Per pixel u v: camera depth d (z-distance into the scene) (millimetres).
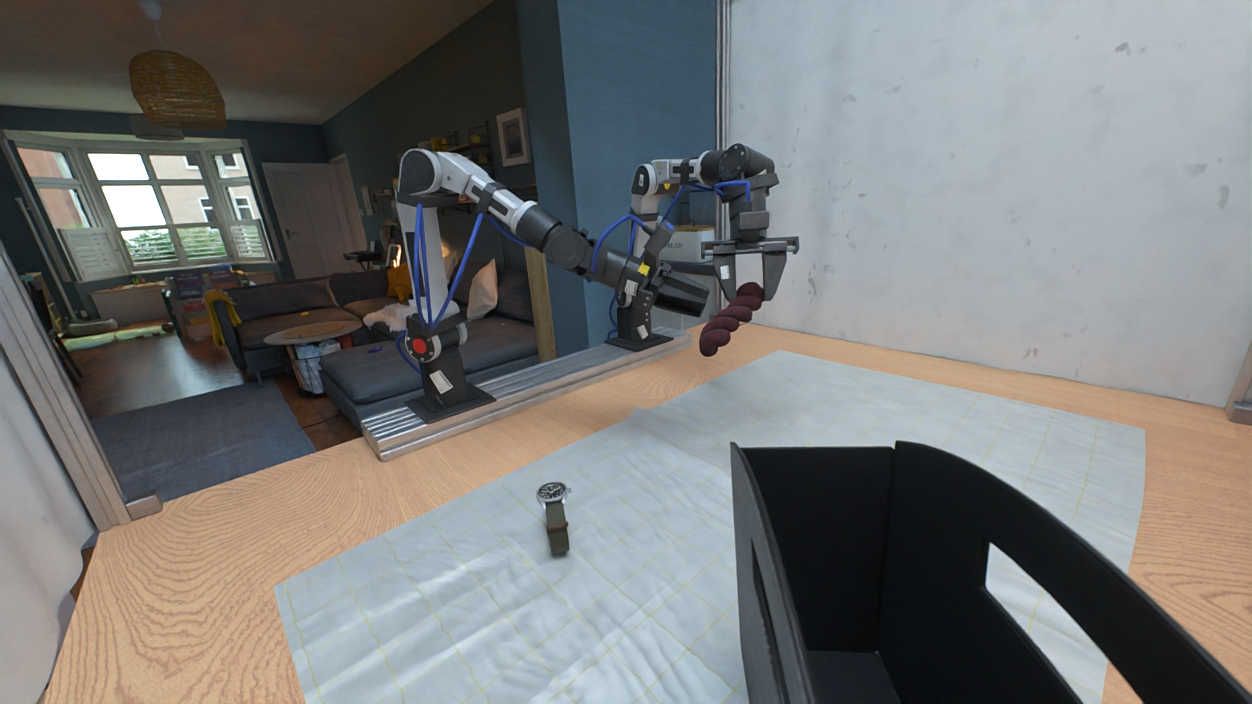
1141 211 788
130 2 2984
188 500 685
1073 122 819
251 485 713
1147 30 740
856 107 1067
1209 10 692
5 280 533
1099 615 195
